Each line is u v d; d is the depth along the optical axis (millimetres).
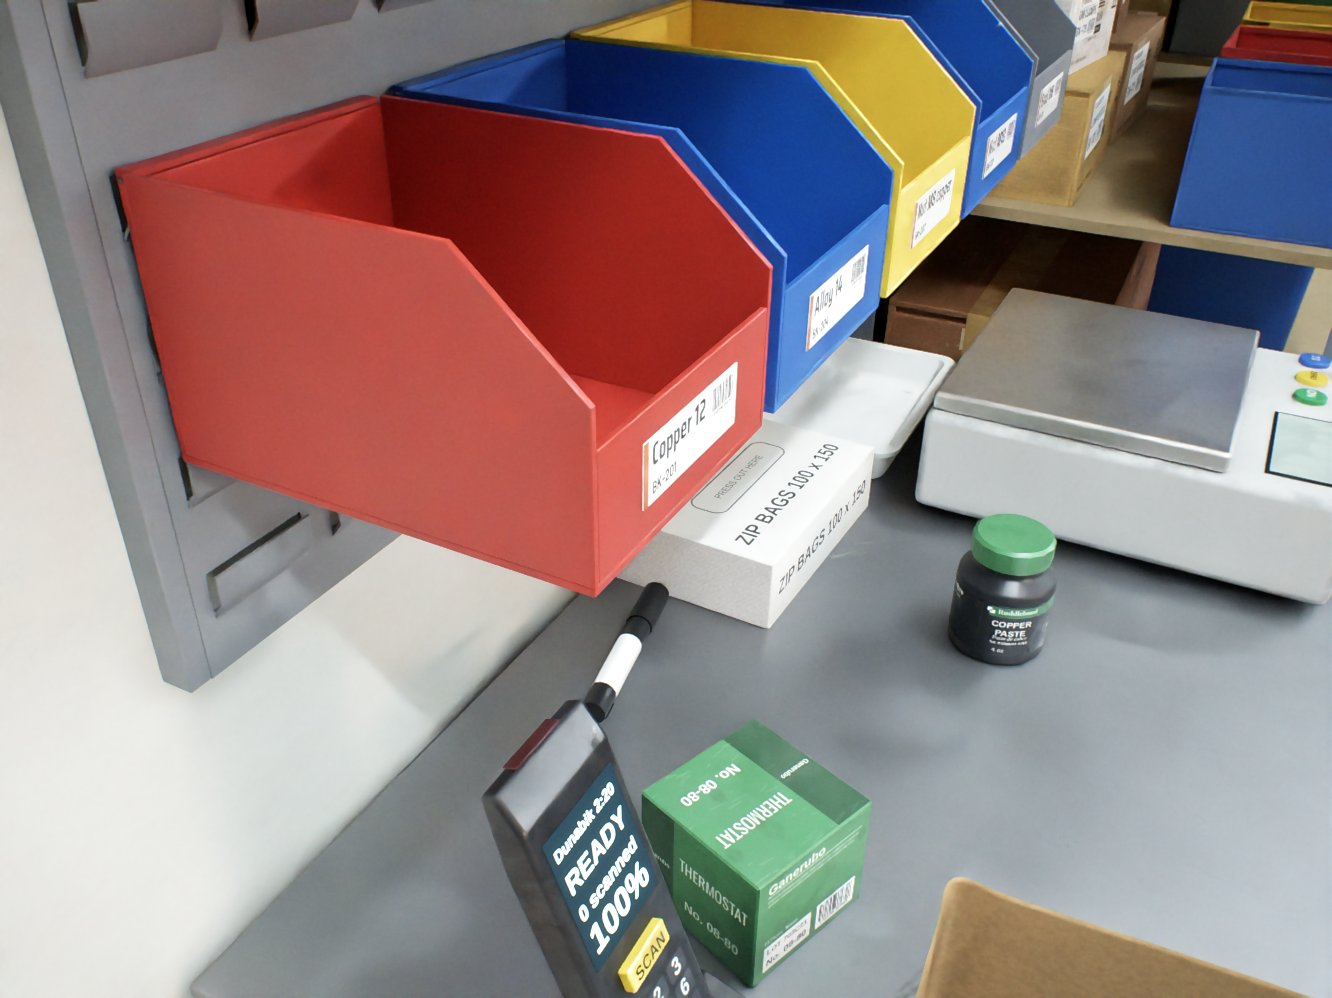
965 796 680
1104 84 1121
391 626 665
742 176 610
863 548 900
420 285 362
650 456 399
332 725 639
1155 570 877
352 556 588
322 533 562
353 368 393
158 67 417
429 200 520
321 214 369
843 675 771
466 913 607
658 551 830
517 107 494
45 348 426
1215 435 828
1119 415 853
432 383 379
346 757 658
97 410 444
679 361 497
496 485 387
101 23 387
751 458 907
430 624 701
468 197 509
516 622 796
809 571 859
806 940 591
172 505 474
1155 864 638
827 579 864
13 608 441
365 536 593
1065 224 1107
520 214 500
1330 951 591
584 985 445
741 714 738
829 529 875
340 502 430
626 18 677
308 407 413
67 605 463
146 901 544
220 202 386
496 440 377
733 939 565
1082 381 902
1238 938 597
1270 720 737
